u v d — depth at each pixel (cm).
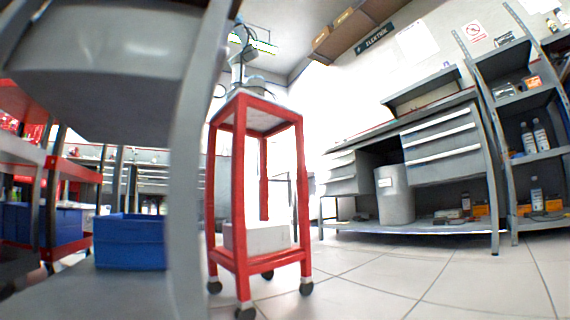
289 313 51.2
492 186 58.9
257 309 53.8
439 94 130.3
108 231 38.5
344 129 242.9
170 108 33.2
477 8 79.3
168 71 24.3
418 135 100.2
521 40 41.6
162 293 31.7
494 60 66.4
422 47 139.1
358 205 213.1
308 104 321.9
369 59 203.7
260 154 96.4
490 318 21.5
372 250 119.2
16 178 76.6
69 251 35.5
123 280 32.3
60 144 34.5
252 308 46.7
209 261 64.6
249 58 87.4
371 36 197.3
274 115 72.2
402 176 121.4
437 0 111.4
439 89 129.8
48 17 10.4
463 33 98.6
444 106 81.8
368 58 205.0
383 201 129.0
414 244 112.1
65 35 13.4
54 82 14.8
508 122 77.7
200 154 19.7
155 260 45.5
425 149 95.8
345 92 242.8
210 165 73.8
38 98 15.7
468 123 71.4
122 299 24.0
